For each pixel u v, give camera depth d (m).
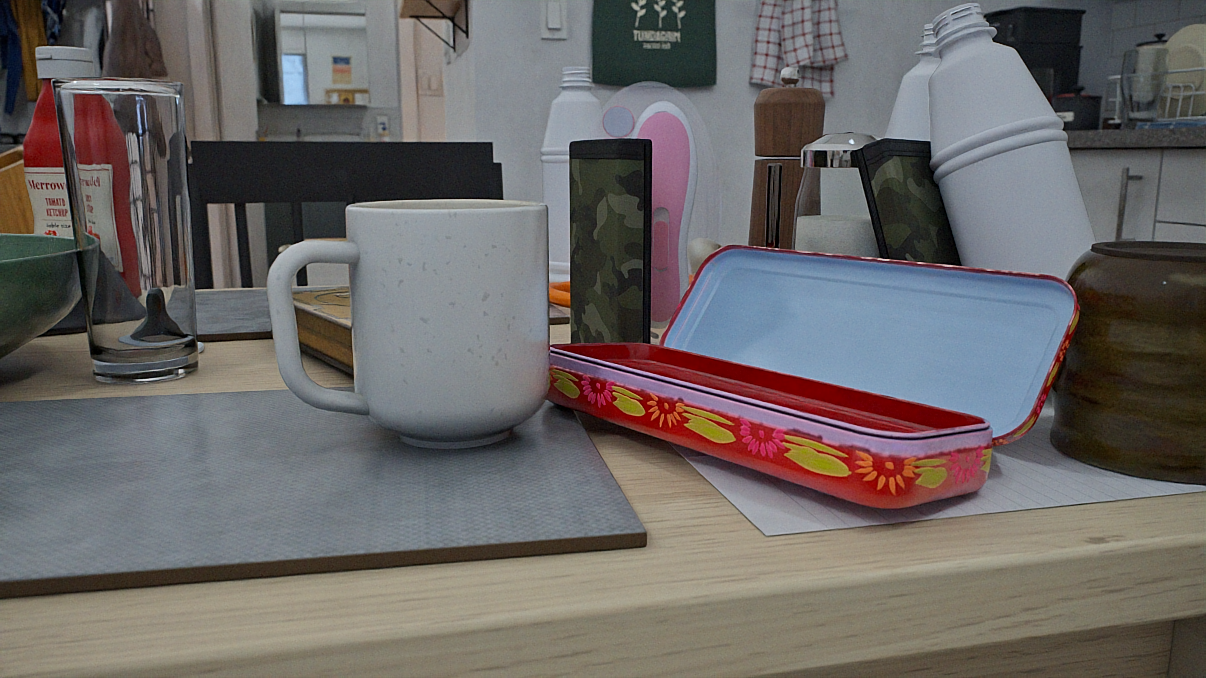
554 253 0.872
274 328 0.357
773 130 0.633
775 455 0.338
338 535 0.297
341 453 0.379
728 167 2.557
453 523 0.307
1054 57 2.460
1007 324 0.393
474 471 0.357
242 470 0.358
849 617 0.284
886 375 0.417
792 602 0.278
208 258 1.170
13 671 0.231
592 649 0.265
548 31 2.370
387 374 0.367
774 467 0.339
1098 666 0.364
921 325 0.419
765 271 0.497
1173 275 0.352
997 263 0.474
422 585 0.276
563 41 2.390
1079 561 0.301
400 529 0.302
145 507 0.321
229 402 0.456
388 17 6.578
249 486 0.341
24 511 0.318
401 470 0.358
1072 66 2.482
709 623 0.273
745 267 0.508
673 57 2.432
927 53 0.576
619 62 2.399
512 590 0.273
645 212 0.498
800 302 0.471
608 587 0.275
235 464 0.365
